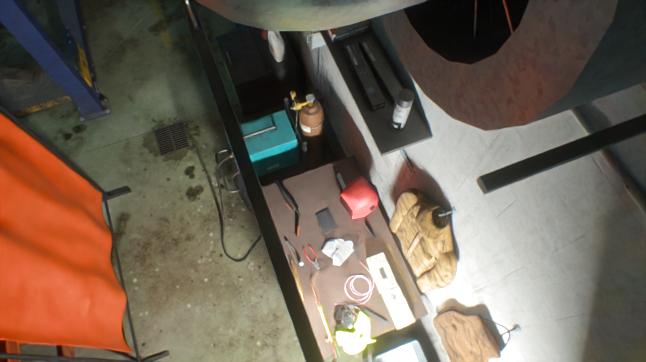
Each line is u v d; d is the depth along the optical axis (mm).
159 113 4430
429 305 2908
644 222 1030
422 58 773
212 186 4113
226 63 3952
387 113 2014
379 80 2067
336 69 3114
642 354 1183
